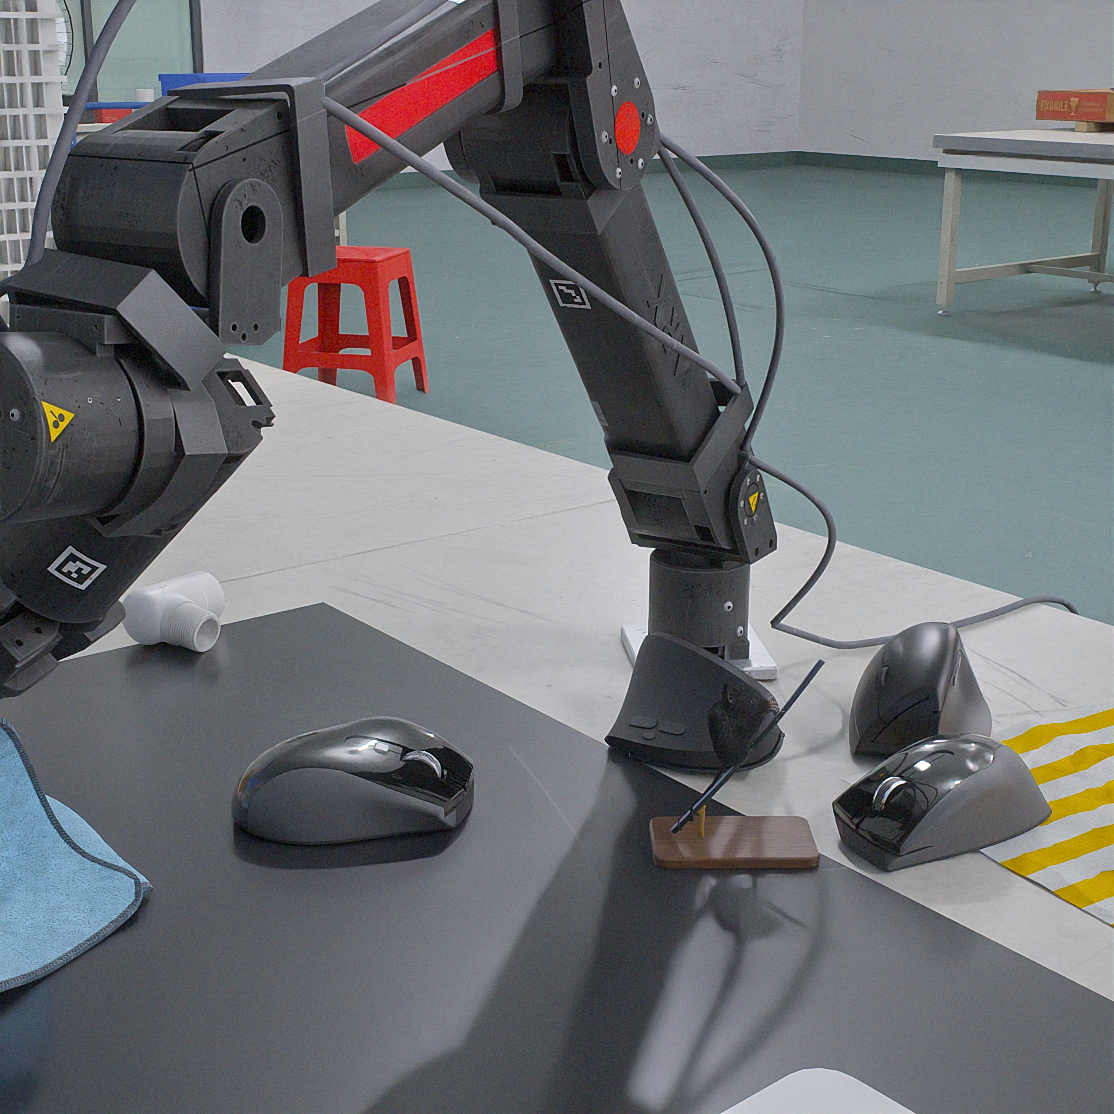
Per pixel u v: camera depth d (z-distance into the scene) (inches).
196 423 22.41
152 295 21.63
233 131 22.22
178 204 21.57
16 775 28.57
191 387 21.89
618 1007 25.68
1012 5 511.74
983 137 255.61
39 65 68.68
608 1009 25.63
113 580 24.39
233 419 23.49
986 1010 25.60
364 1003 25.78
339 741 31.63
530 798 32.74
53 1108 23.25
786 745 35.55
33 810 29.03
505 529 51.19
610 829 31.46
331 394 70.62
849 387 214.08
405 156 24.71
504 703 37.42
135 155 22.24
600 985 26.28
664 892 29.14
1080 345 243.47
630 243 32.20
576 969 26.73
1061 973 26.87
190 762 34.37
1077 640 41.76
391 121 25.36
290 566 47.64
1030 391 211.68
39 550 23.90
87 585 24.25
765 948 27.35
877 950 27.29
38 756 34.65
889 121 557.89
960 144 259.21
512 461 59.43
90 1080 23.88
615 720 36.85
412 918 28.28
